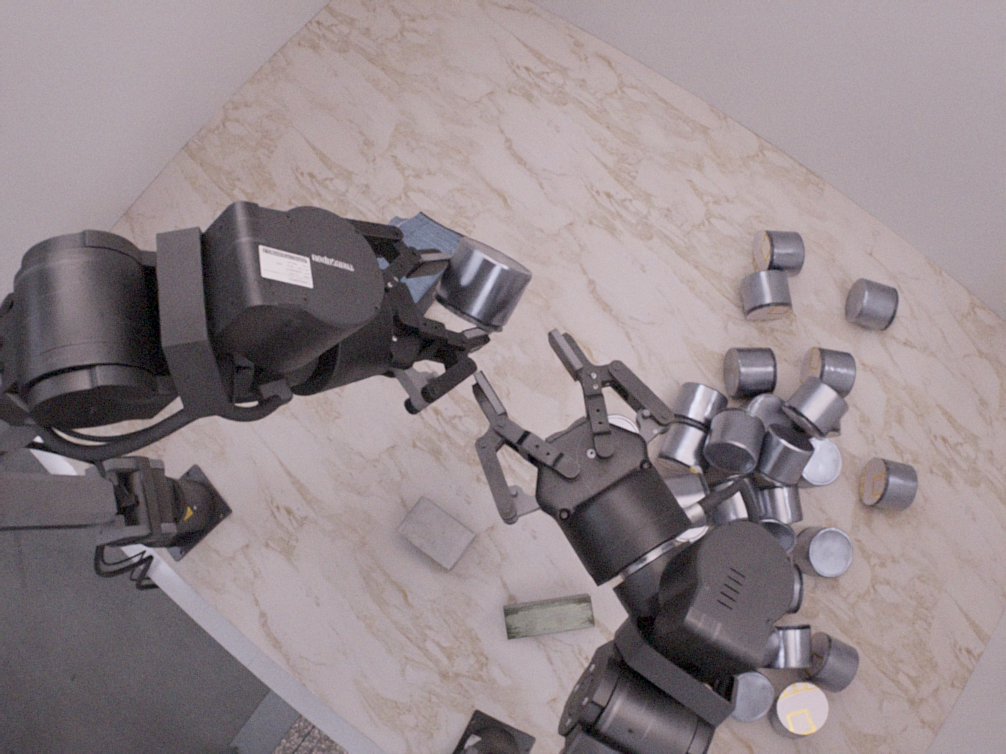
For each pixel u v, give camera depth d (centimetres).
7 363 24.1
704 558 31.9
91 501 55.5
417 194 85.9
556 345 46.3
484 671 72.4
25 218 70.9
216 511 76.4
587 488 41.8
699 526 66.8
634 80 89.6
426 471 77.7
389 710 71.5
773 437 68.0
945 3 51.4
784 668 65.9
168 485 67.7
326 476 77.7
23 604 151.8
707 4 72.9
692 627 30.0
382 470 77.8
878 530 74.9
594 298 82.2
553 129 87.8
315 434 78.9
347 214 85.4
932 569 73.6
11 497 46.7
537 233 84.3
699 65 83.1
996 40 50.5
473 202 85.4
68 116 67.6
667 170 86.2
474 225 84.7
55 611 151.5
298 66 91.3
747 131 87.6
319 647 73.2
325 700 71.8
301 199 86.1
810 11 63.8
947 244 78.1
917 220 78.8
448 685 72.1
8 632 150.0
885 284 82.1
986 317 80.9
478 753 59.0
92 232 24.3
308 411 79.5
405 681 72.2
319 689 72.1
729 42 76.0
